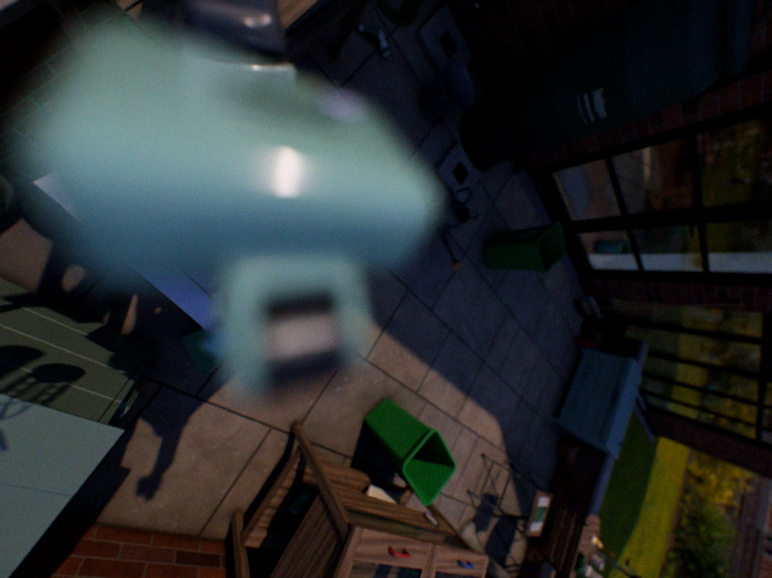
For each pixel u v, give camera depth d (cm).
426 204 7.6
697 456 1022.3
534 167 254.6
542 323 306.3
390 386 193.3
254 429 144.8
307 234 6.4
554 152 233.0
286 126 6.4
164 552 118.9
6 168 63.4
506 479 290.8
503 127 185.6
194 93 5.7
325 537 98.6
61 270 102.0
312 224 6.2
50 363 69.4
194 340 108.7
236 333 6.1
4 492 47.6
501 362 267.6
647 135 188.6
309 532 104.6
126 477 117.4
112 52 5.4
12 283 95.9
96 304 107.9
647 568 770.3
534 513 231.8
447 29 190.2
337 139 7.1
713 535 892.8
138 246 5.1
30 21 71.2
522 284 277.0
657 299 304.8
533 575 315.2
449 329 223.2
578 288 350.3
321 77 149.1
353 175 6.4
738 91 150.6
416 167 8.3
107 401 69.4
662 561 884.4
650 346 414.5
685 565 941.0
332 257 7.5
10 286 91.2
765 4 108.0
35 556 93.2
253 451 145.5
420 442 145.4
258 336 6.4
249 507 146.6
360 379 178.9
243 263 6.4
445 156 203.0
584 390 336.6
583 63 139.8
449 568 119.1
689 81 120.6
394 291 188.4
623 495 573.7
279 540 133.8
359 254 7.9
